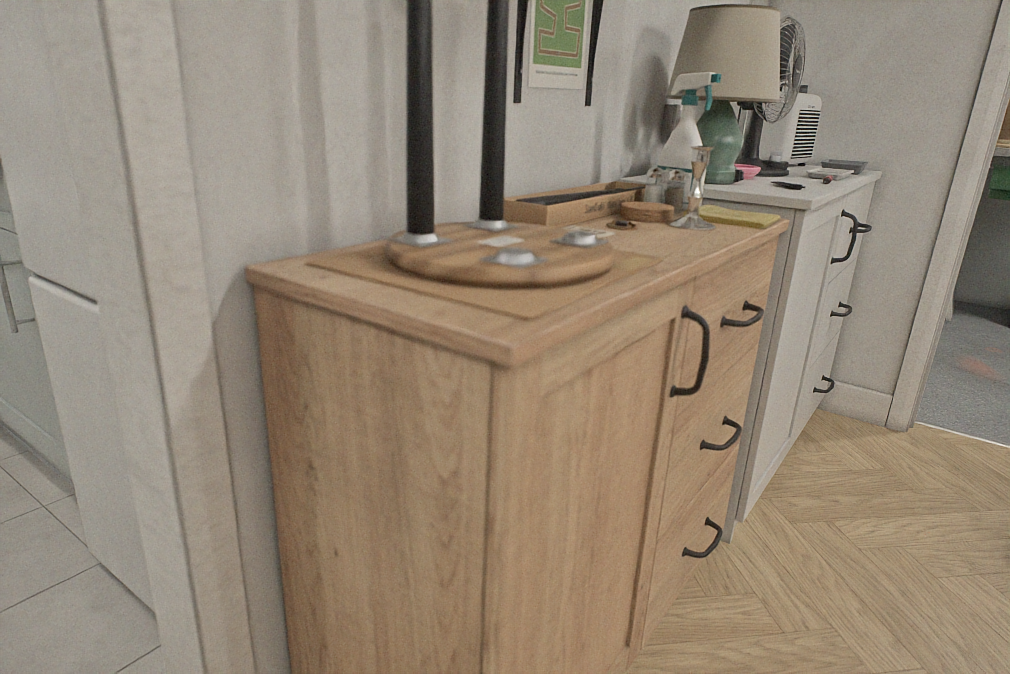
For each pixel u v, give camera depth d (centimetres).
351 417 73.9
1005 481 193.7
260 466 88.5
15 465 180.4
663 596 122.7
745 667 124.8
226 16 70.3
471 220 113.2
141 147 65.5
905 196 204.6
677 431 104.7
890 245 210.5
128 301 72.4
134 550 123.4
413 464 69.3
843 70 205.8
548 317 63.2
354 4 83.2
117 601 134.3
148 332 71.7
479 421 61.7
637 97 153.2
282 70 77.2
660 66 159.2
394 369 67.2
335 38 82.1
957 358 292.8
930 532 168.2
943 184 198.0
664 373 94.6
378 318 65.1
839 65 206.1
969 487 189.7
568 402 71.2
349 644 87.6
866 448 209.6
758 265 121.9
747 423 149.3
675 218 124.1
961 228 197.4
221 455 81.5
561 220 110.3
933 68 192.2
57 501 165.6
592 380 75.0
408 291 69.7
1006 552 161.6
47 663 119.3
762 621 136.3
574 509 79.7
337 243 90.2
